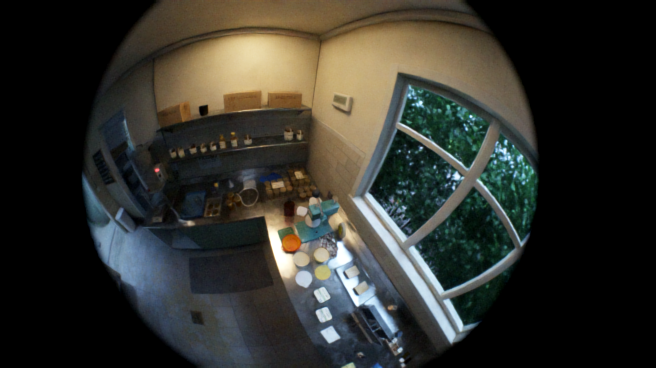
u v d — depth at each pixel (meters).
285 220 1.056
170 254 0.897
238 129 1.207
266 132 1.365
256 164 1.551
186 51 0.463
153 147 0.672
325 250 0.802
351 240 0.955
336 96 0.899
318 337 0.318
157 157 0.748
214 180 1.384
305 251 0.854
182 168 1.098
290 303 0.964
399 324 0.295
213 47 0.594
